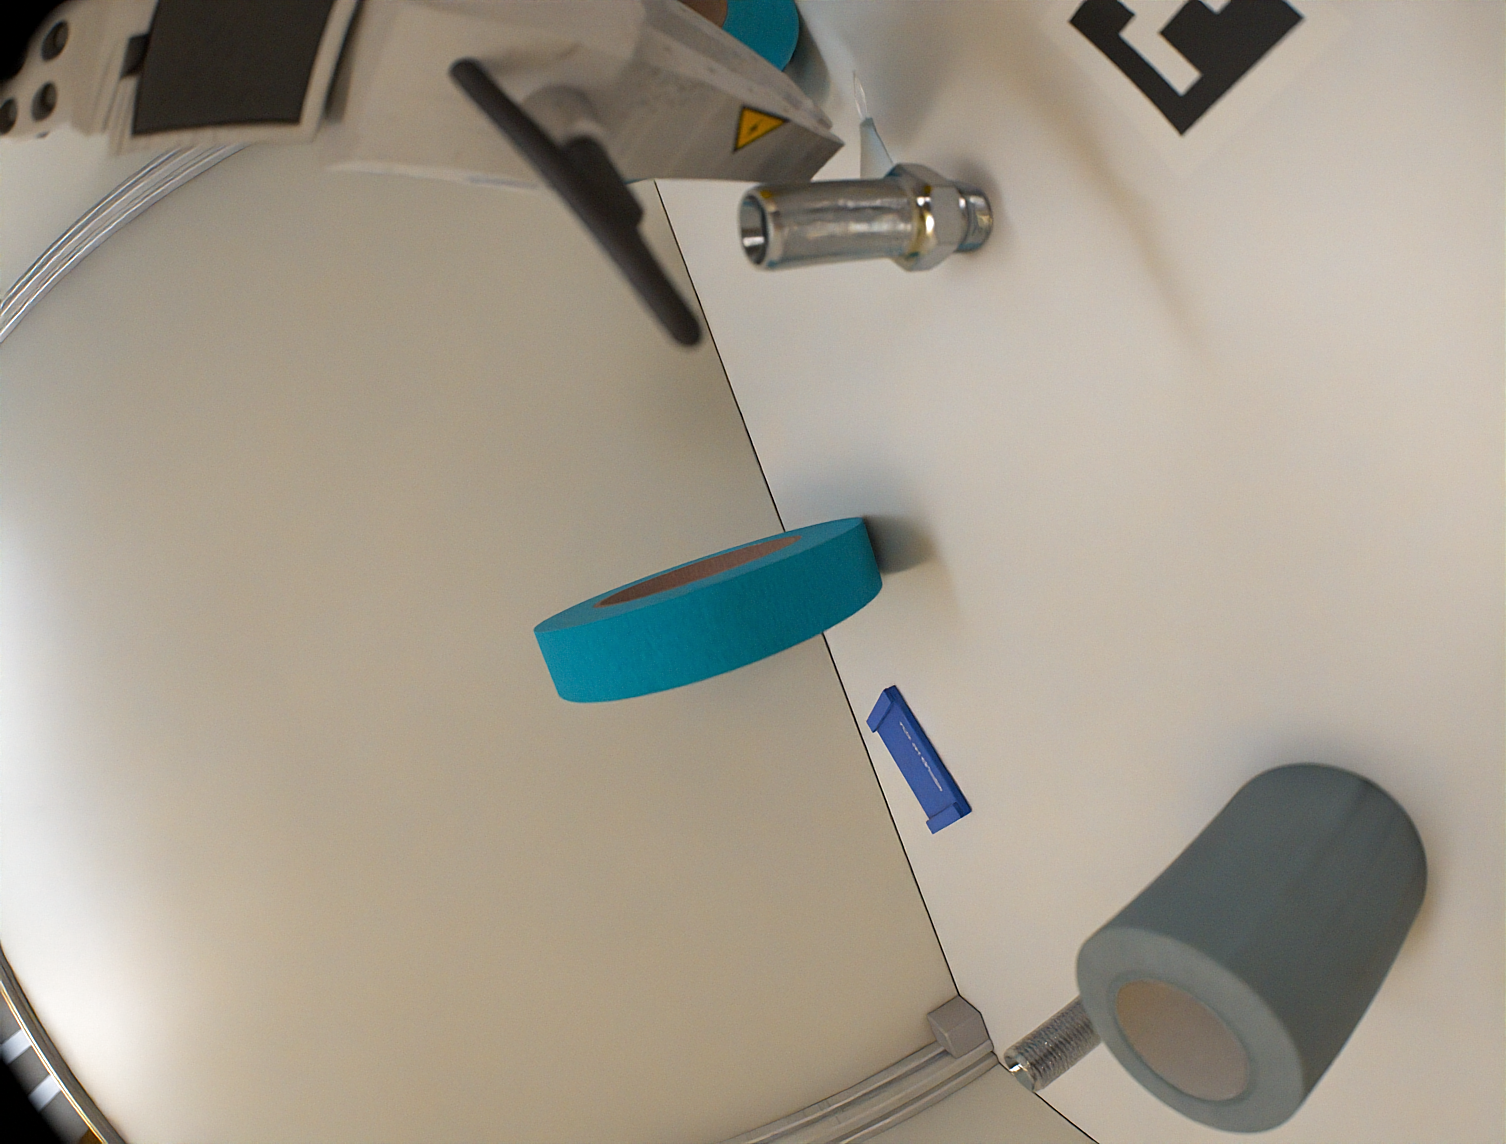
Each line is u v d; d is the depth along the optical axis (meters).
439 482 0.257
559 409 0.281
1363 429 0.057
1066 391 0.112
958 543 0.170
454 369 0.264
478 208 0.275
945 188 0.099
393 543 0.246
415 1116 0.187
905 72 0.108
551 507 0.274
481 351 0.270
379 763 0.229
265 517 0.221
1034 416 0.124
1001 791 0.191
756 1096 0.258
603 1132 0.225
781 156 0.098
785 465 0.276
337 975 0.196
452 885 0.231
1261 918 0.055
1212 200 0.065
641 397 0.295
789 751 0.295
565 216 0.292
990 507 0.150
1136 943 0.067
